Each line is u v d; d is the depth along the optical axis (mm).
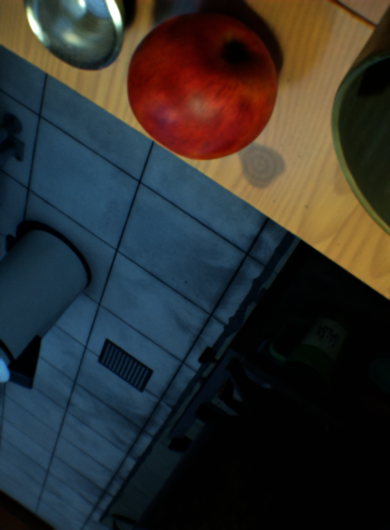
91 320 2621
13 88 1978
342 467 1369
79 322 2678
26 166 2196
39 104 1968
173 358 2501
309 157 390
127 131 1863
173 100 322
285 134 387
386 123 229
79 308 2608
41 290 2251
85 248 2327
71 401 3220
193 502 1320
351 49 331
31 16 383
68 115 1938
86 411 3208
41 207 2302
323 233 422
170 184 1916
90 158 2013
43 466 4116
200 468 1384
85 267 2379
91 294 2498
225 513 1283
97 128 1914
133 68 334
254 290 2029
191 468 1401
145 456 3209
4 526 4914
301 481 1328
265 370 1375
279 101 375
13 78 1949
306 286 1652
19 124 2066
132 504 3760
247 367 1392
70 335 2787
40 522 5087
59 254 2318
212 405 1673
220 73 317
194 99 319
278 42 350
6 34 444
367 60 180
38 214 2338
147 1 372
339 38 330
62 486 4194
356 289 1574
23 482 4605
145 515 1381
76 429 3423
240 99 321
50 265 2290
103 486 3797
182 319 2312
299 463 1347
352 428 1359
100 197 2108
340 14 321
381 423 1775
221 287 2099
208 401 1557
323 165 388
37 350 2220
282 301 1731
